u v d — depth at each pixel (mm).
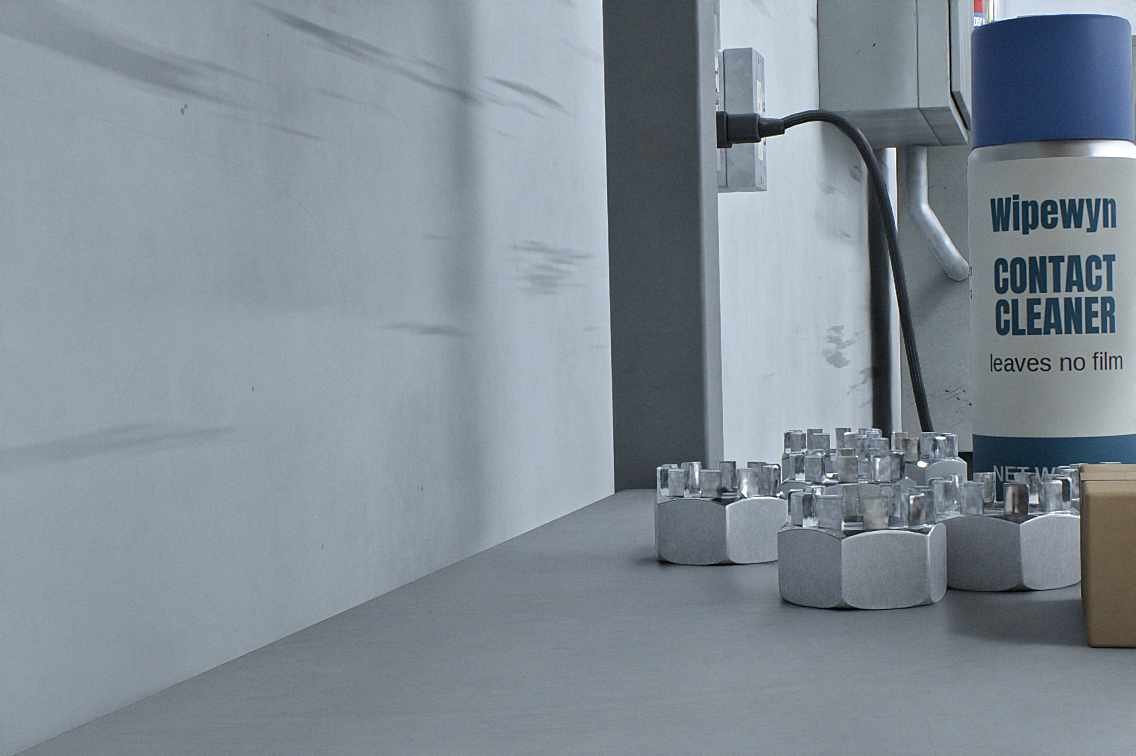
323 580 798
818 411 2536
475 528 1010
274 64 757
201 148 689
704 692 456
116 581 621
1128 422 761
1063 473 651
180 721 438
